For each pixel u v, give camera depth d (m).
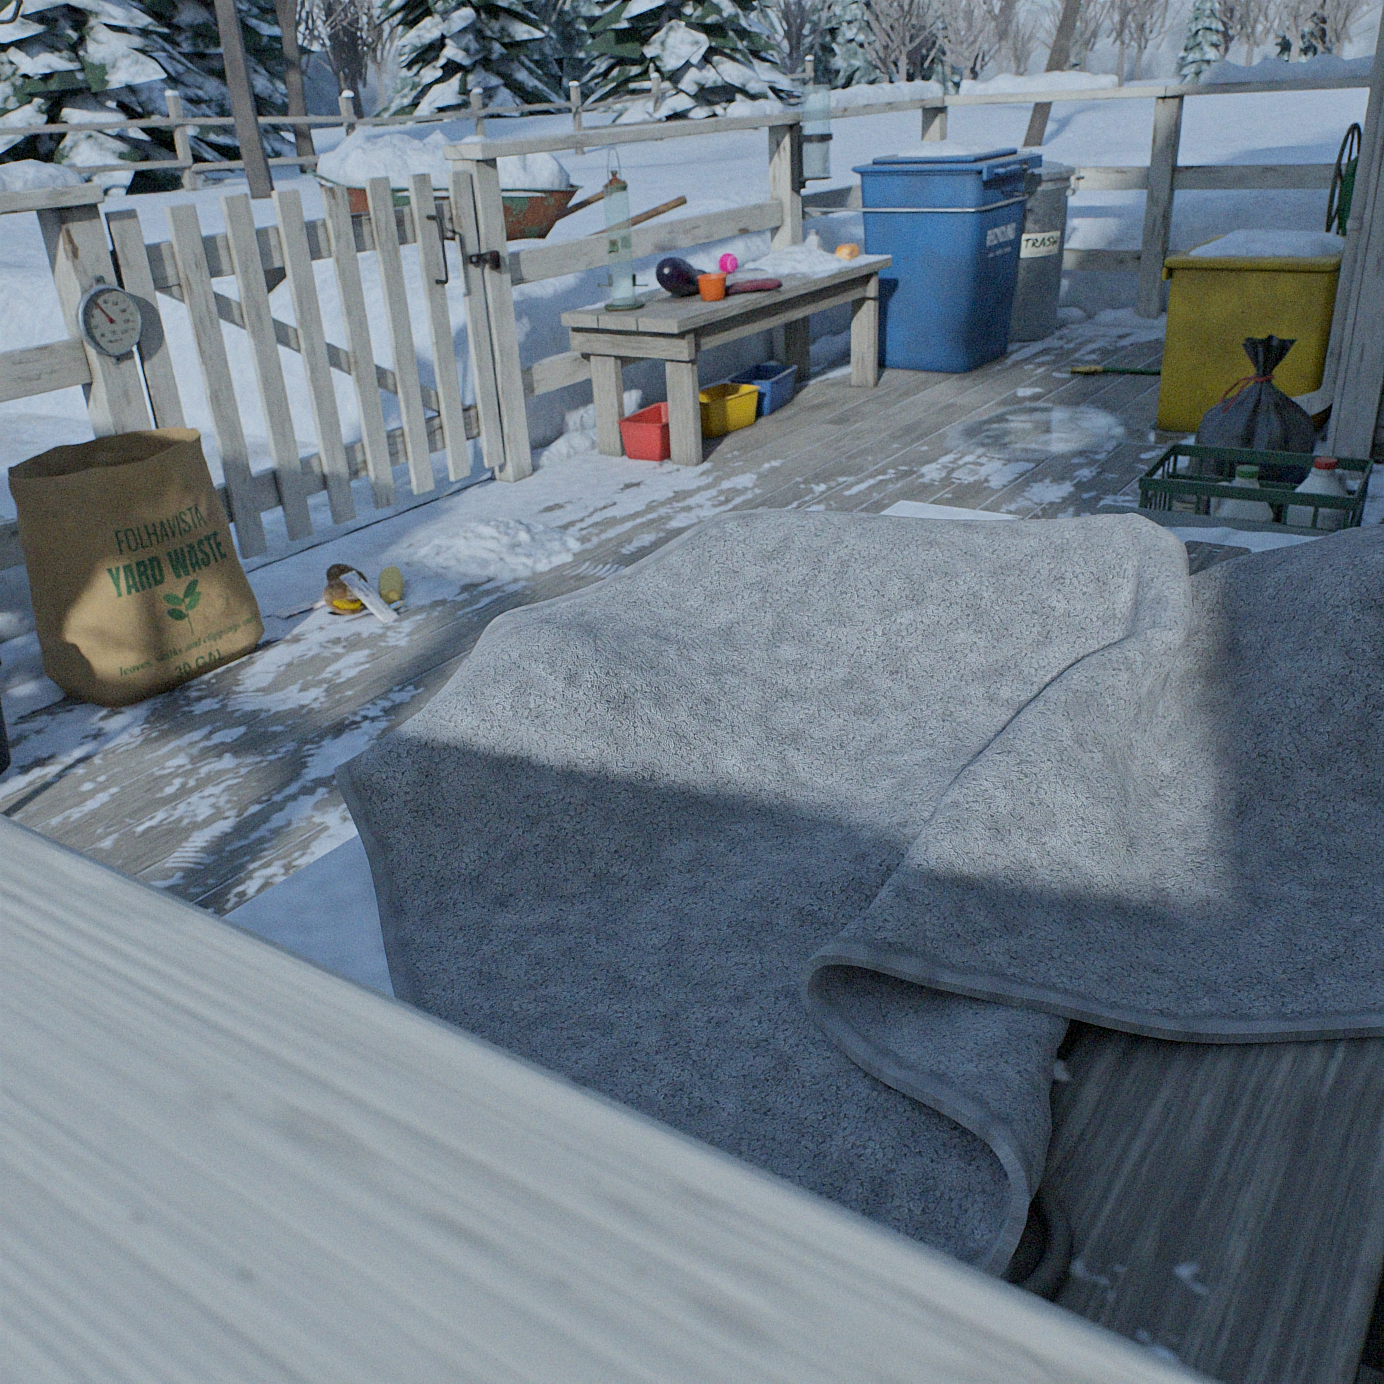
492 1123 0.160
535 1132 0.158
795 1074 0.353
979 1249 0.298
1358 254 3.284
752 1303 0.134
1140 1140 0.335
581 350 3.831
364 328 3.200
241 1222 0.148
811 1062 0.355
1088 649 0.506
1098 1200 0.318
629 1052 0.370
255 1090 0.167
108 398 2.678
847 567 0.530
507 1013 0.389
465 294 3.465
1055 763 0.427
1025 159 4.625
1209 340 3.716
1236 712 0.476
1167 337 3.784
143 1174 0.155
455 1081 0.167
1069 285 5.612
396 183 4.363
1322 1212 0.311
